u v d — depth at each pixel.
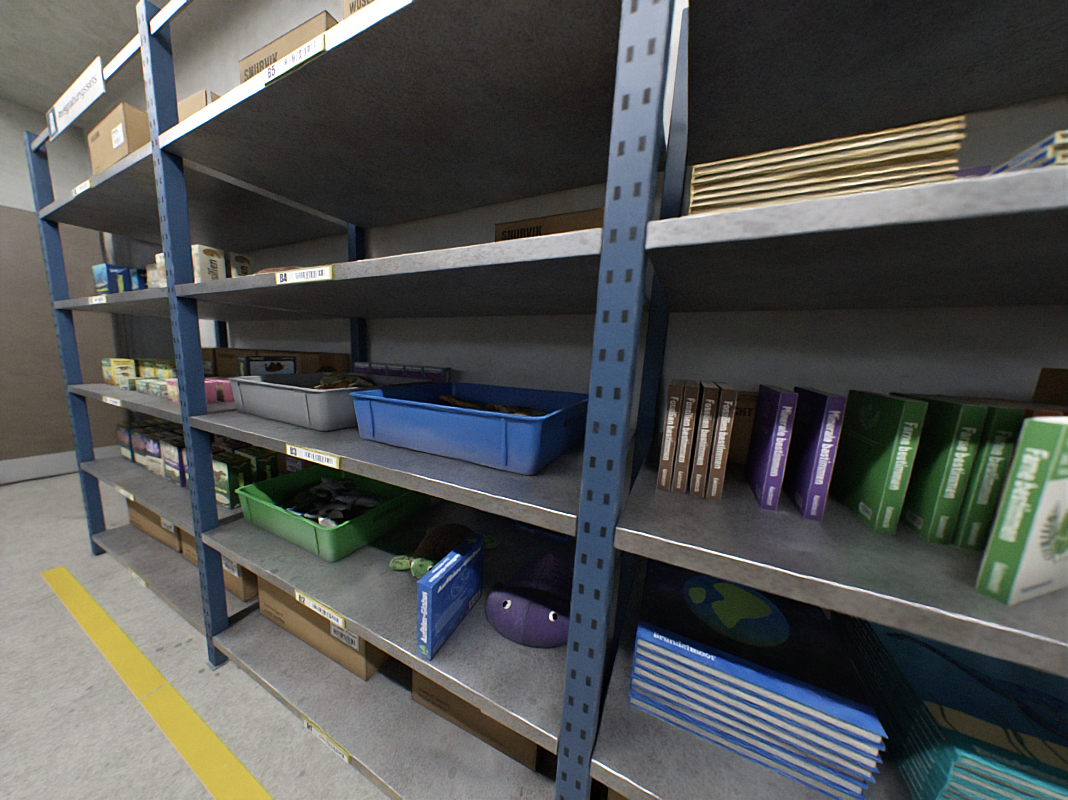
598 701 0.392
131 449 1.246
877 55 0.420
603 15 0.381
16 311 1.845
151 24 0.645
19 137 1.957
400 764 0.608
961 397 0.379
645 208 0.292
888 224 0.227
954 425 0.315
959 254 0.283
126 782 0.643
